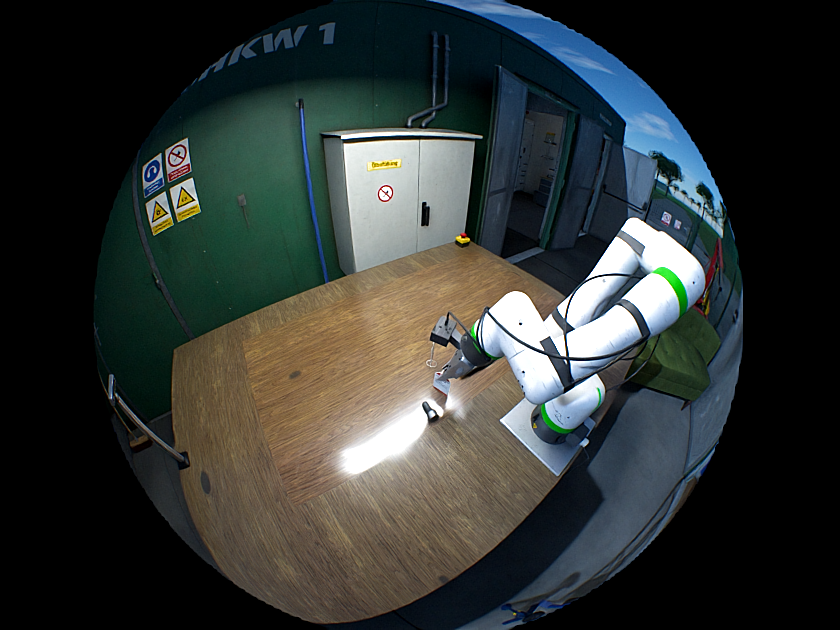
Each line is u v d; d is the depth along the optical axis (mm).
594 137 2364
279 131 988
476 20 929
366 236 1365
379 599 336
